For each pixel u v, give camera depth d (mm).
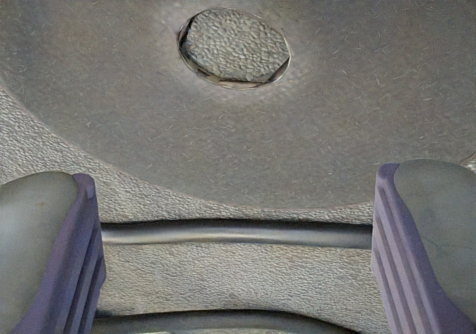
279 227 206
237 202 201
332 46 149
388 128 166
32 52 165
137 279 256
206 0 144
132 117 178
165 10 148
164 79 165
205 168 191
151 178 199
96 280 103
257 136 176
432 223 90
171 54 158
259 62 159
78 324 92
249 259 231
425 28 141
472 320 78
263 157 183
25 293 83
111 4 149
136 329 253
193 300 263
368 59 150
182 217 217
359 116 164
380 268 103
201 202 209
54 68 168
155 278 253
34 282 85
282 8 143
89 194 102
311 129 171
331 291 240
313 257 224
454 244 87
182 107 172
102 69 166
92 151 193
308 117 168
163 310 274
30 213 94
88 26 155
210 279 247
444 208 92
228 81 164
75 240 94
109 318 252
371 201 191
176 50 157
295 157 181
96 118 181
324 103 163
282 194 195
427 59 147
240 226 209
